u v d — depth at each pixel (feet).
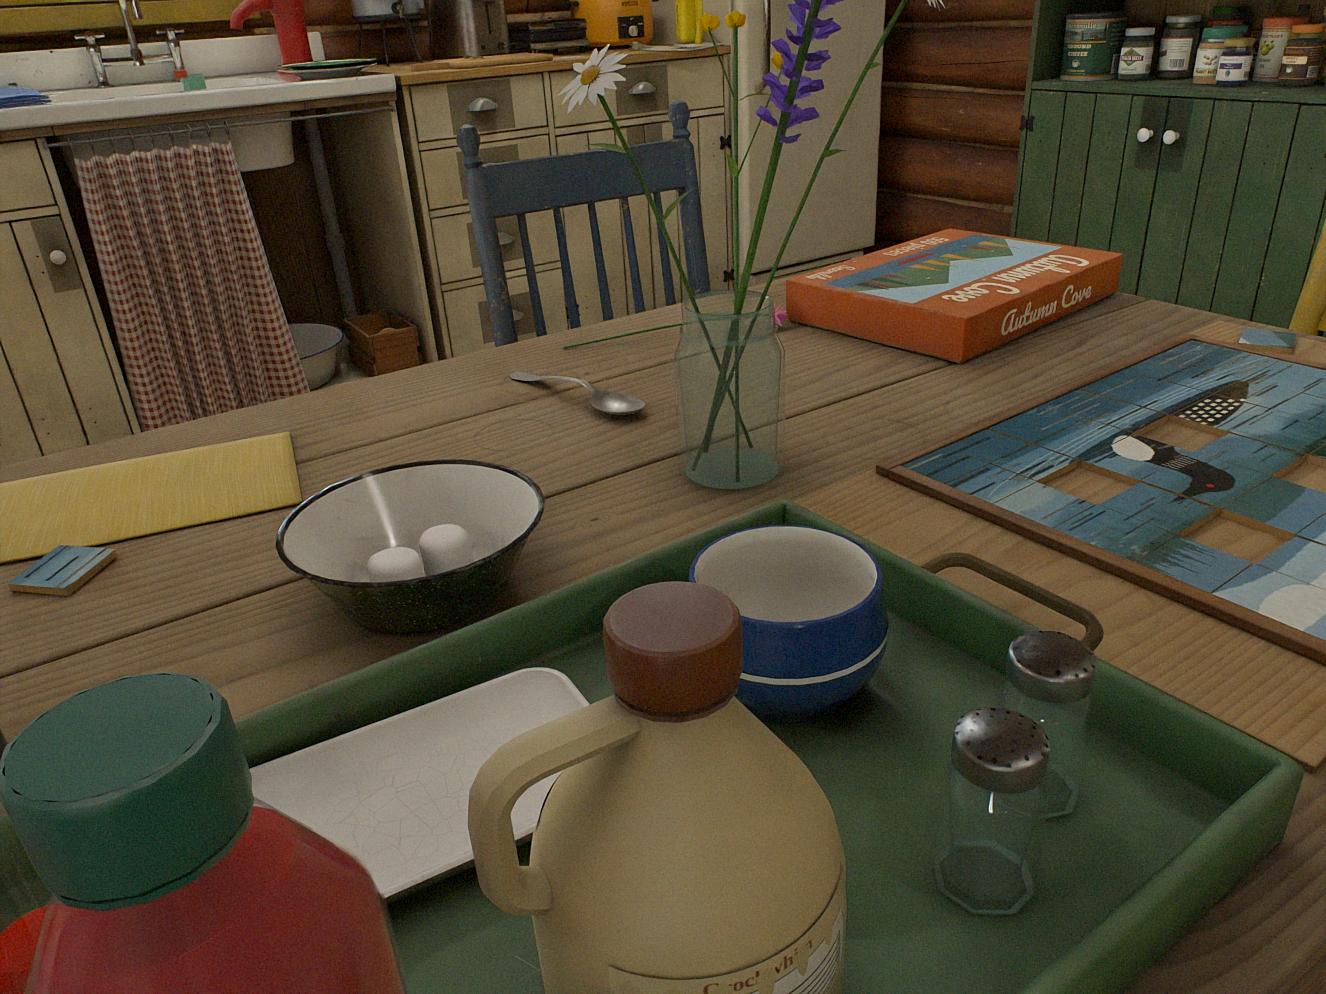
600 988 0.899
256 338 8.689
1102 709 1.485
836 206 11.598
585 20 10.072
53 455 2.737
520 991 1.163
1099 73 8.669
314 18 9.859
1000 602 1.835
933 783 1.428
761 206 1.969
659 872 0.869
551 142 9.502
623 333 3.456
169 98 7.570
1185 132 7.923
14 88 7.444
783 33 10.334
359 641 1.858
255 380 8.745
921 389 2.845
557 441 2.645
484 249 4.692
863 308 3.202
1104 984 1.082
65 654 1.881
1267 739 1.478
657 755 0.880
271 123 8.252
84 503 2.421
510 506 2.059
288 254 10.366
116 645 1.887
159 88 8.829
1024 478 2.244
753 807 0.893
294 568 1.751
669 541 2.135
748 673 1.449
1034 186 9.220
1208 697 1.569
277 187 10.073
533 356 3.284
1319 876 1.274
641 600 0.902
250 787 0.649
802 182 11.187
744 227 11.019
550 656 1.747
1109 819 1.351
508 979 1.178
